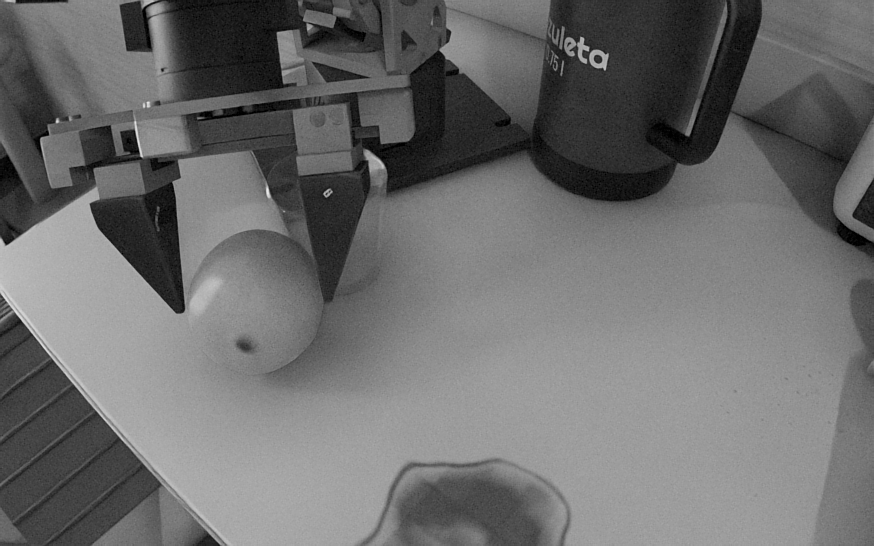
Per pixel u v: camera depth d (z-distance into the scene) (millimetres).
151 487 816
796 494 257
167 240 268
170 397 296
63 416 801
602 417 288
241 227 378
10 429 766
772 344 315
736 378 301
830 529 245
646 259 357
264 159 405
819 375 300
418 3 340
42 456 772
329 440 281
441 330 324
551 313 331
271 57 244
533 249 363
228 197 397
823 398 291
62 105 1770
